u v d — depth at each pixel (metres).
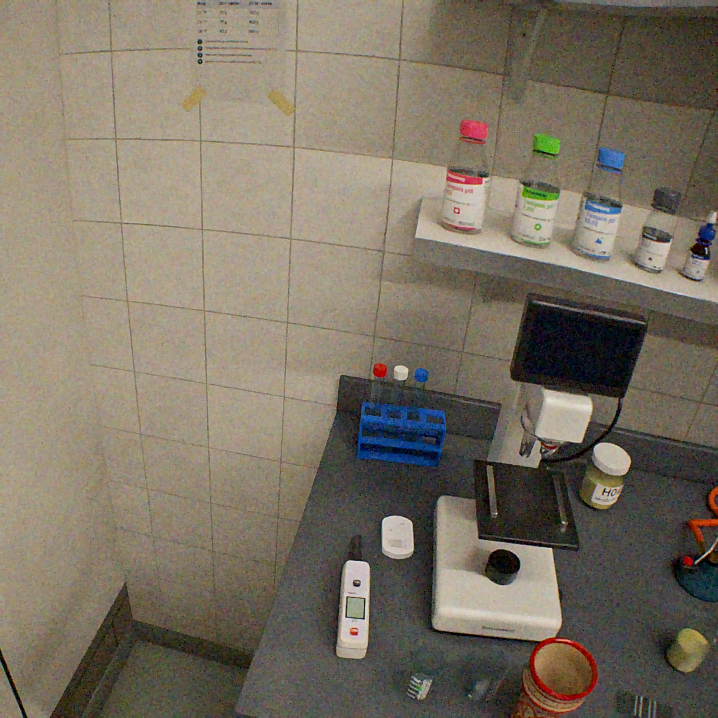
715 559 0.775
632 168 0.770
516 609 0.732
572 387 0.593
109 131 0.978
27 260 0.989
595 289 0.687
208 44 0.853
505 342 0.995
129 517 1.508
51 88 0.925
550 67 0.732
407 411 1.022
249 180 0.968
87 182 1.044
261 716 0.680
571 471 1.019
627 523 0.914
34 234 0.991
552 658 0.631
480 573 0.781
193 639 1.721
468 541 0.827
